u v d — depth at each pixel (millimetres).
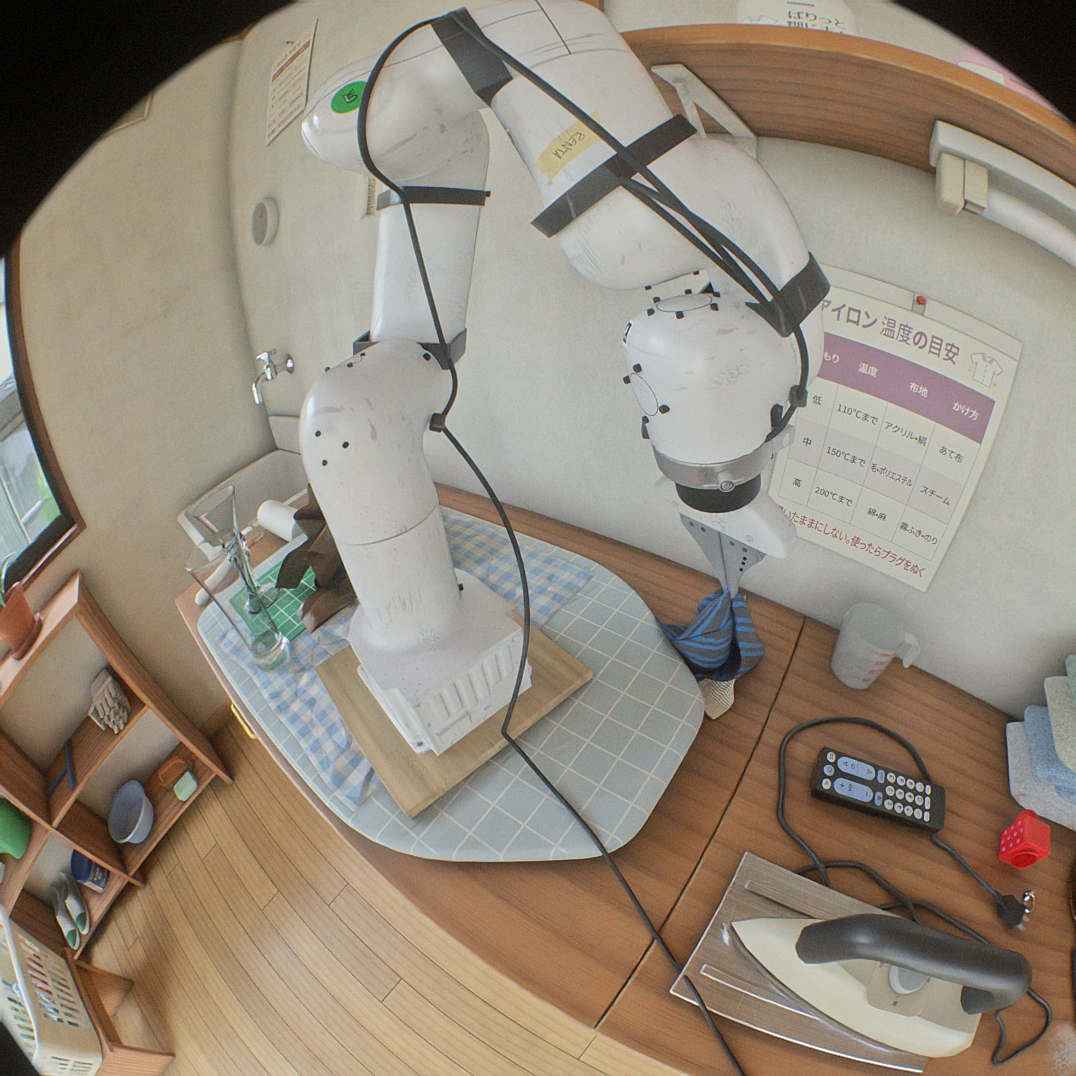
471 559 546
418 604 305
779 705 436
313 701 395
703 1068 211
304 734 368
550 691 396
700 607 457
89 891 597
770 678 460
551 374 504
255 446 1012
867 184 181
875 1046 191
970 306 207
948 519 345
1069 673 279
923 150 104
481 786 345
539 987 261
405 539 268
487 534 583
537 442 591
